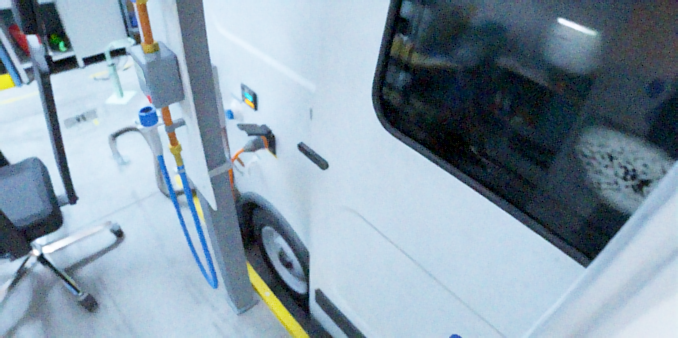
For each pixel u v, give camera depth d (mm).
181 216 1250
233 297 1433
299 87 1113
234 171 1944
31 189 1270
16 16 948
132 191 1987
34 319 1349
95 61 3277
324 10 932
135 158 2208
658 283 184
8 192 1246
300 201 1446
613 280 206
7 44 2614
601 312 230
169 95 726
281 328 1467
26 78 2832
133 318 1419
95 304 1406
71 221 1773
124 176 2075
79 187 1969
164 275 1600
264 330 1453
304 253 1599
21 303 1395
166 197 1977
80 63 3096
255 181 1751
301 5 992
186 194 966
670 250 180
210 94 866
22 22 951
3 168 1345
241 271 1360
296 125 1223
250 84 1366
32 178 1317
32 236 1177
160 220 1847
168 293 1532
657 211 172
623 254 195
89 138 2332
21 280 1364
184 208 1927
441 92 753
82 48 3028
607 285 211
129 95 2789
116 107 2652
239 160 1794
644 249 184
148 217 1854
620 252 197
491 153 709
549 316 289
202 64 806
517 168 675
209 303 1520
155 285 1554
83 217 1803
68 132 2369
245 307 1513
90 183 2003
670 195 166
